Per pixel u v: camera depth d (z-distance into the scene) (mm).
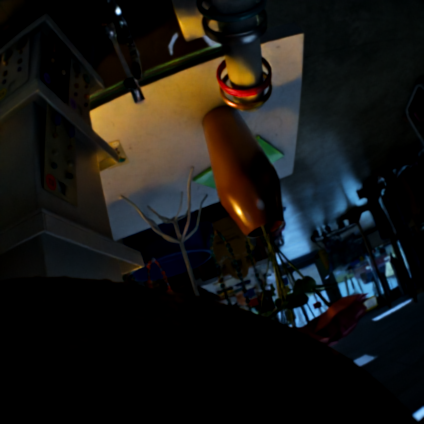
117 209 973
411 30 1766
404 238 4516
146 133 695
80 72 404
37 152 266
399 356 3040
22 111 284
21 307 56
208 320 78
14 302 58
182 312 79
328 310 493
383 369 2919
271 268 3561
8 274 232
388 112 2938
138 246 2187
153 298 82
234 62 355
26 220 216
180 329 70
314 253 9905
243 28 302
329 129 2930
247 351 67
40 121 286
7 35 330
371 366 3325
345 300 482
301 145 3061
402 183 4328
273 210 601
